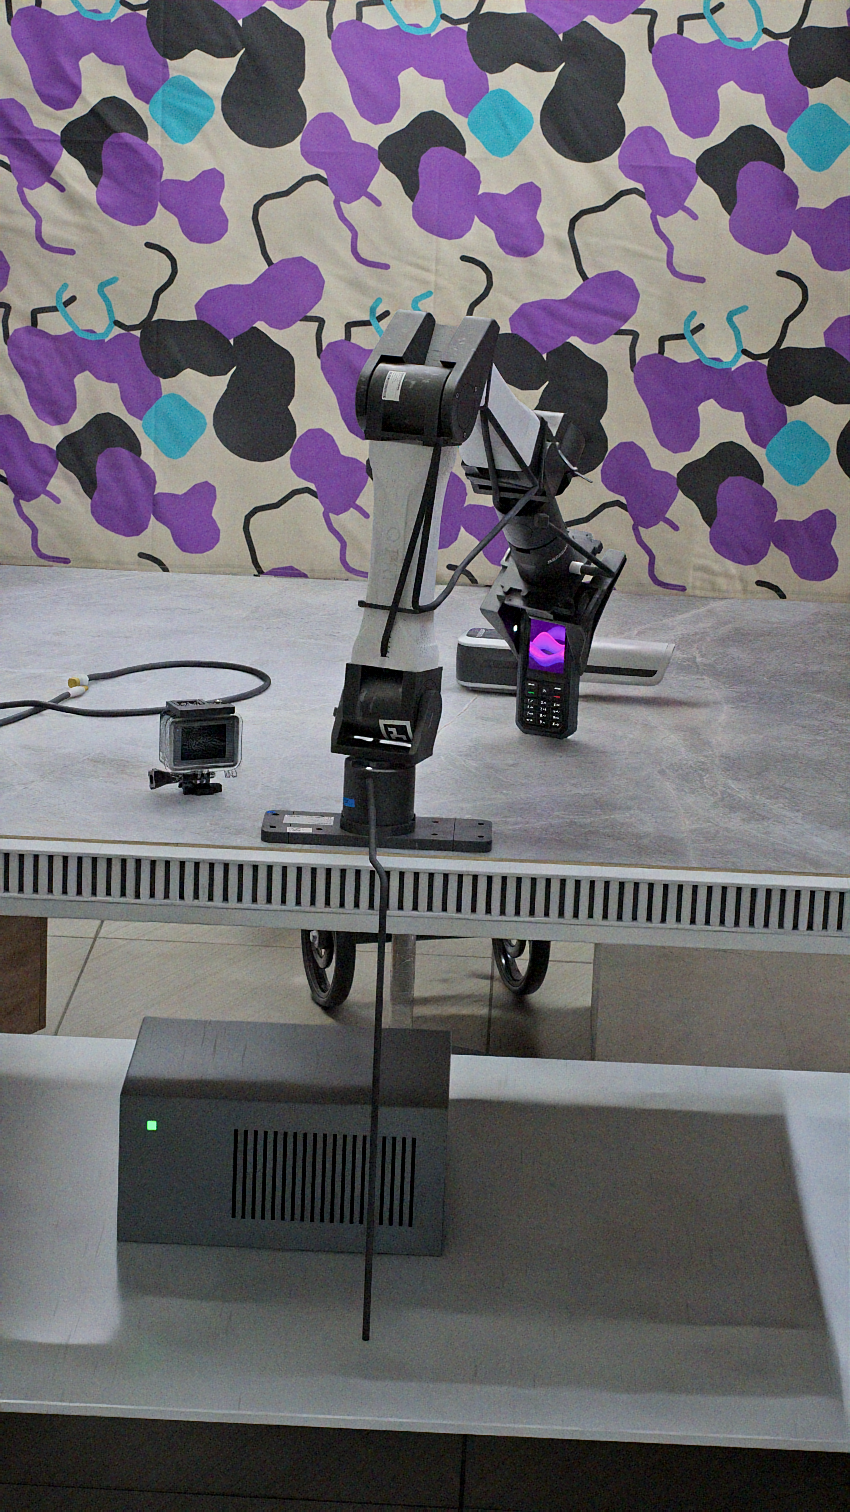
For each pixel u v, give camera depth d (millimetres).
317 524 4116
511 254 4035
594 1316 3489
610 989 4745
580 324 4048
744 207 4010
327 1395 3290
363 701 3061
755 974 4732
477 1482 3652
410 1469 3675
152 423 4087
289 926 3080
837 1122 4043
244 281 4053
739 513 4096
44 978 4890
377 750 3056
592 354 4058
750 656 3833
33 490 4114
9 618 3861
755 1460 3728
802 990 4736
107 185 4024
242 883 3033
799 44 3962
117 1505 3571
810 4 3952
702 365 4064
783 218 4011
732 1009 4746
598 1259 3628
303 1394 3290
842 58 3971
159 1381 3304
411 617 3043
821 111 3984
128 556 4129
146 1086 3602
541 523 3297
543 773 3326
